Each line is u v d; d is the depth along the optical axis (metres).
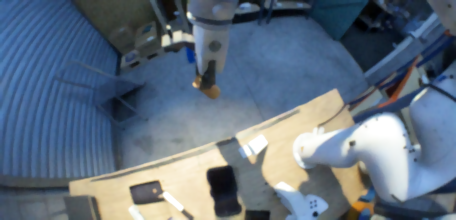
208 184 0.342
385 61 1.046
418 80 0.303
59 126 0.530
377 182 0.107
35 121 0.312
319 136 0.288
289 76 1.503
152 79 1.553
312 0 1.847
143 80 1.557
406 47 0.654
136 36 1.461
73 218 0.200
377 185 0.107
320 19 1.899
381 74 1.184
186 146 1.224
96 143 0.893
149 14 1.497
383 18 1.776
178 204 0.306
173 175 0.355
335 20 1.603
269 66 1.565
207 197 0.326
